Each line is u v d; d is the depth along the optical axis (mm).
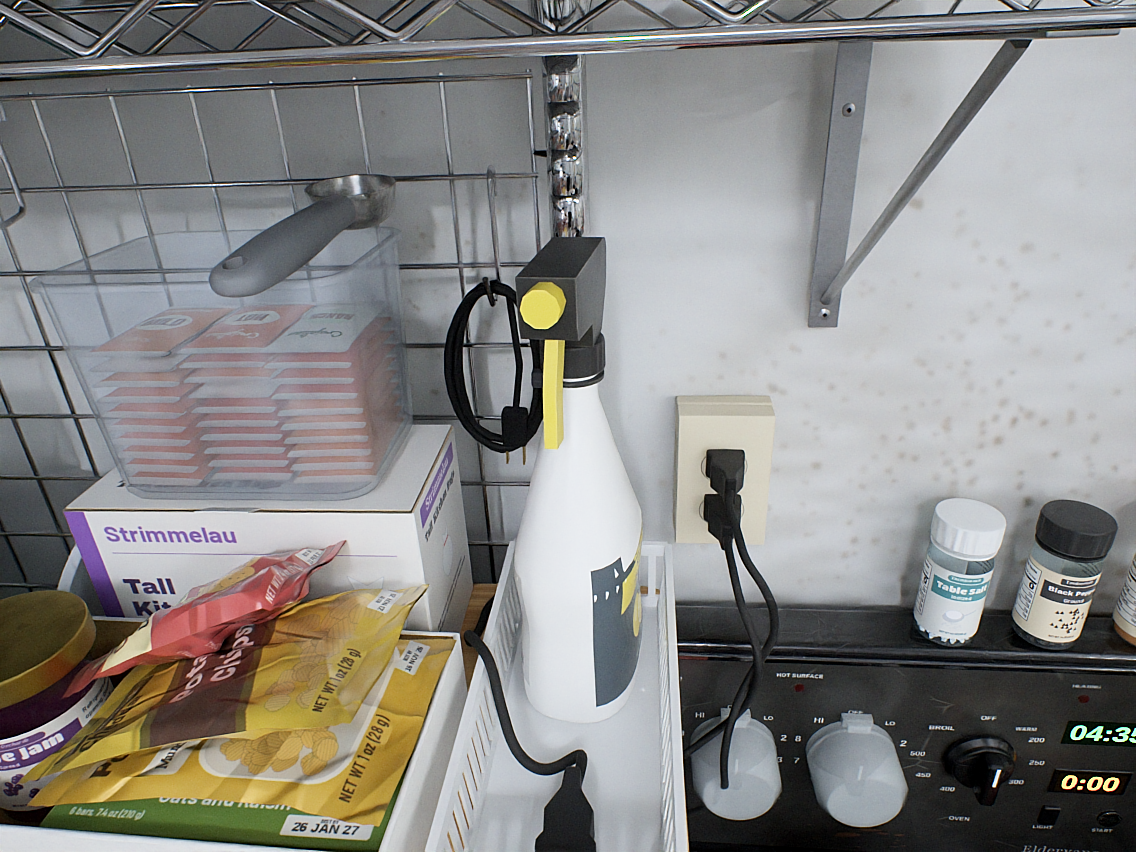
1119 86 463
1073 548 534
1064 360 544
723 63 478
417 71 497
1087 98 468
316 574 425
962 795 645
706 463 562
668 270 542
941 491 602
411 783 333
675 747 359
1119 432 565
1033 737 608
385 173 530
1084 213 498
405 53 207
